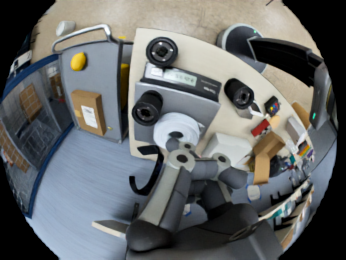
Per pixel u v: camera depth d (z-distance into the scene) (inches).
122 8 20.80
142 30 8.48
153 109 10.33
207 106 13.14
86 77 15.16
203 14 22.83
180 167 2.82
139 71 12.30
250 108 11.15
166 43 7.49
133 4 20.03
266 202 21.06
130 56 23.55
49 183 11.73
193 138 14.27
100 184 18.99
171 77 11.72
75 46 10.10
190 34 30.55
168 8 22.50
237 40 21.83
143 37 9.15
